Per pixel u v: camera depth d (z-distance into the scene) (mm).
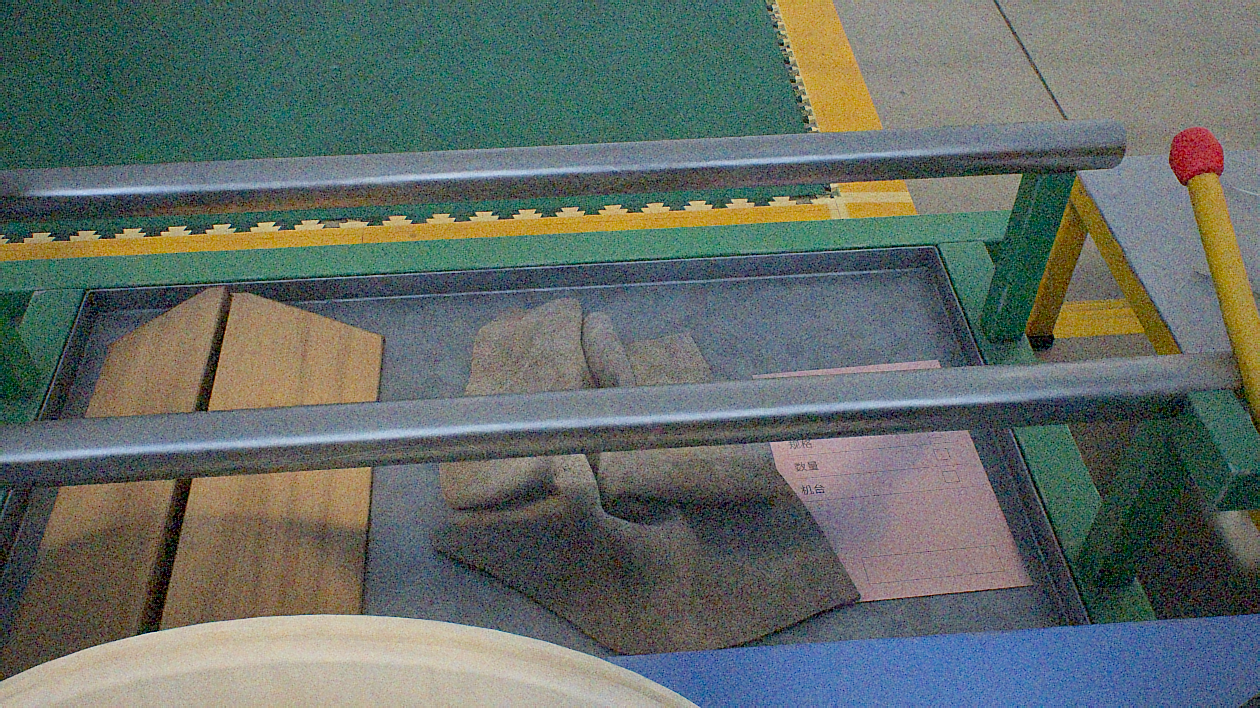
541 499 807
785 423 594
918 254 978
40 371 871
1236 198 820
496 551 777
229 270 952
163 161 1318
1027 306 862
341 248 971
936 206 1263
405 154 744
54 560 761
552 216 1246
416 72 1450
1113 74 1448
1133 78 1441
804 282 978
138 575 701
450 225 1235
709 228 988
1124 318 1136
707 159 746
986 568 774
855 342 927
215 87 1426
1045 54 1482
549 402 591
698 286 975
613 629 732
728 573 767
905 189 1283
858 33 1522
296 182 733
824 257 972
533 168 741
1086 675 340
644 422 589
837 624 745
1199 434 593
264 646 238
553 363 876
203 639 242
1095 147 761
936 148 754
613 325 942
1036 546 787
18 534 797
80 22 1535
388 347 925
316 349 878
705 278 979
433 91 1419
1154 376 604
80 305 927
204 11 1556
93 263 958
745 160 748
